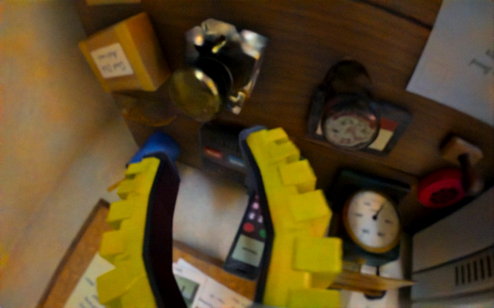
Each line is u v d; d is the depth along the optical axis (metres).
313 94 0.216
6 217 0.294
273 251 0.051
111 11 0.213
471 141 0.156
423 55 0.131
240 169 0.340
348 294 0.301
